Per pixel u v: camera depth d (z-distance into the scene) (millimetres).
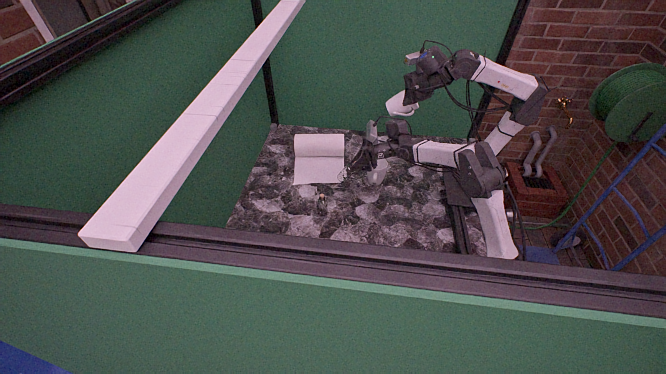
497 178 788
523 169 2493
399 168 1394
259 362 343
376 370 306
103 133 589
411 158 971
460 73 897
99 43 528
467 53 896
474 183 779
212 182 1034
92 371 527
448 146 856
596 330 188
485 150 793
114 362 449
